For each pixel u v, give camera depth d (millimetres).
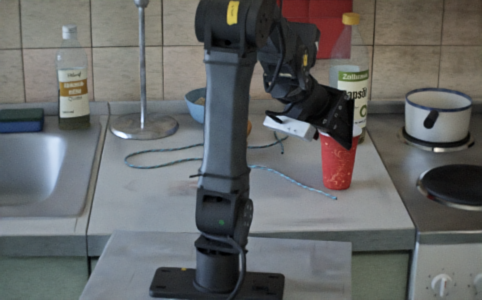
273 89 1589
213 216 1335
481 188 1758
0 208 1680
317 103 1635
